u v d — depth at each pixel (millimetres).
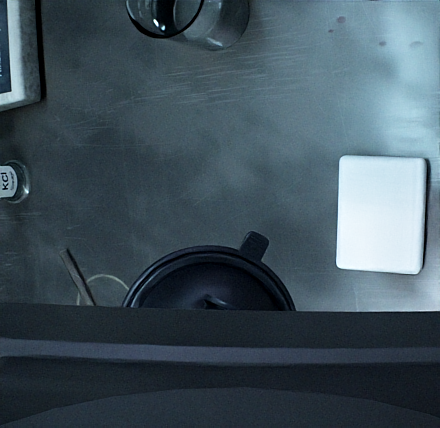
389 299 408
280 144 431
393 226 389
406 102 393
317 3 411
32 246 527
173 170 466
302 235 430
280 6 422
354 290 418
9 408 87
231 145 446
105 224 494
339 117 412
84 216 502
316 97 418
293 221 431
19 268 535
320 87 416
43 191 517
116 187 487
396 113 397
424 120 390
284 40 423
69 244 510
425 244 396
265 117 434
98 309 128
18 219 531
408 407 91
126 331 115
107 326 118
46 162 514
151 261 480
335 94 412
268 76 430
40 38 508
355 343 111
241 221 447
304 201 427
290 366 107
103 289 500
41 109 512
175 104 461
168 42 459
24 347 108
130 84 475
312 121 420
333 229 420
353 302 418
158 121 468
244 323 122
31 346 108
